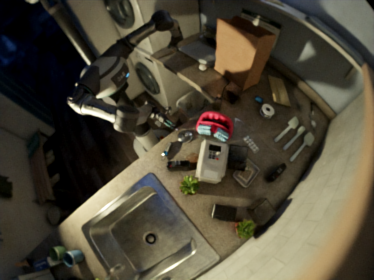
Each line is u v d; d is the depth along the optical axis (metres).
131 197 0.663
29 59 3.337
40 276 0.480
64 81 2.745
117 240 0.759
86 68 0.506
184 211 0.590
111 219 0.730
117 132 1.886
